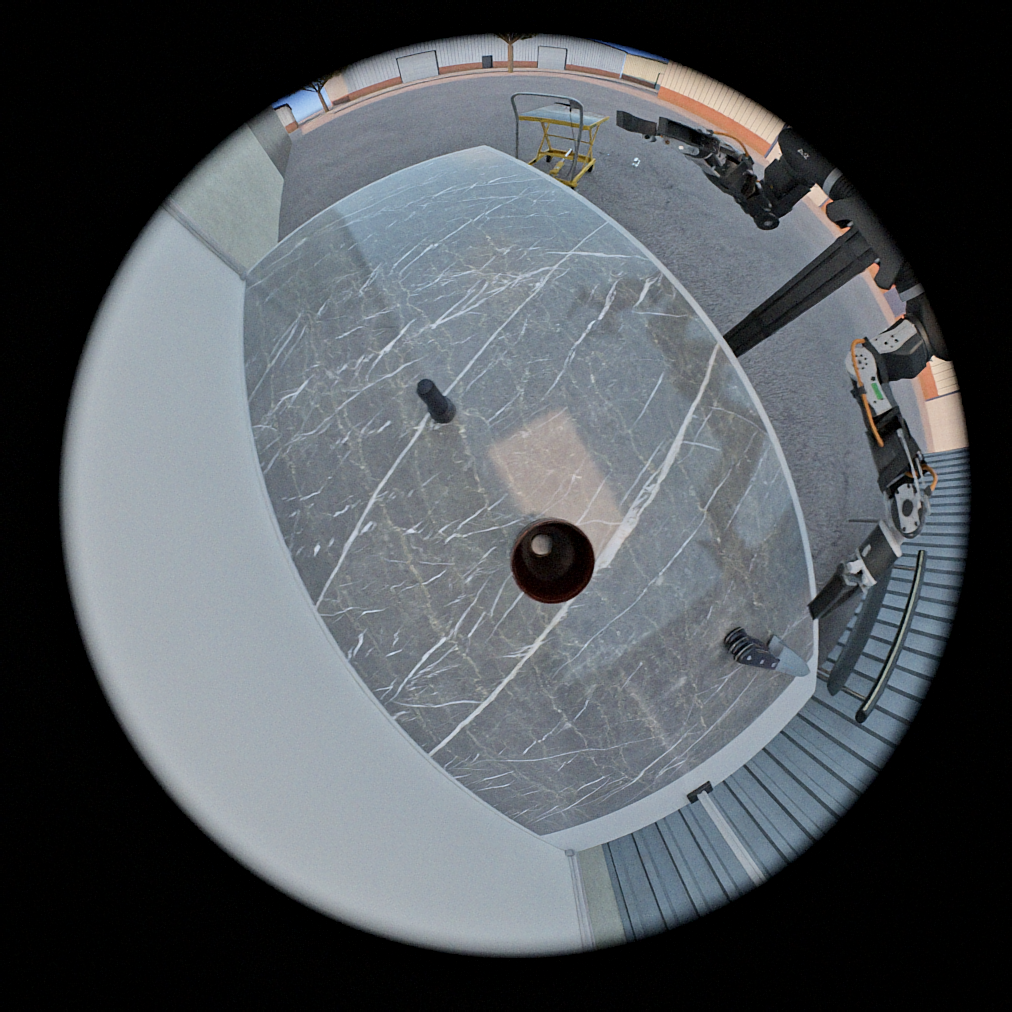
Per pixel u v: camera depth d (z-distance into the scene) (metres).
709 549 0.301
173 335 0.135
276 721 0.145
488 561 0.300
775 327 0.321
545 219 0.319
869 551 0.131
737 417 0.308
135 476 0.086
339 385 0.307
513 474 0.303
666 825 0.816
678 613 0.298
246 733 0.103
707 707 0.292
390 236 0.318
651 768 0.287
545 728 0.292
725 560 0.301
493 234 0.317
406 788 0.215
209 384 0.227
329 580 0.298
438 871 0.110
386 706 0.292
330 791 0.131
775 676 0.293
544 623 0.298
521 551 0.230
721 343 0.314
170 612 0.095
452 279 0.313
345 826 0.103
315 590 0.298
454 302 0.311
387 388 0.307
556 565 0.257
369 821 0.130
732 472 0.305
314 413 0.306
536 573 0.244
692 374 0.309
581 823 0.281
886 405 0.105
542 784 0.287
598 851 0.799
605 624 0.298
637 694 0.294
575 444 0.305
